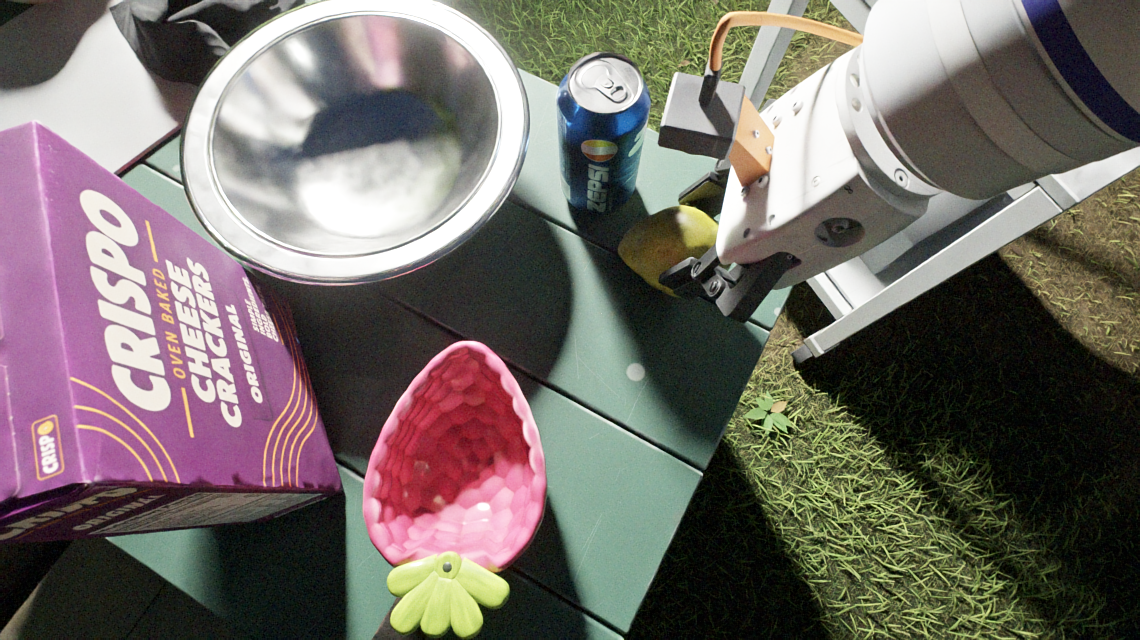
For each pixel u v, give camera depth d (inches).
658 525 14.89
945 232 31.75
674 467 15.35
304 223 16.28
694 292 14.06
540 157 18.34
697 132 10.06
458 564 12.47
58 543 35.08
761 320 16.66
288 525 14.84
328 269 14.10
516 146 15.23
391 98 18.04
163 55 18.17
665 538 14.79
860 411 37.62
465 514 14.33
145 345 9.20
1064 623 34.15
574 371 16.16
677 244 14.38
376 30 16.96
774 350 39.32
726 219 12.00
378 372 16.12
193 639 32.52
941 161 7.73
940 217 28.42
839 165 9.10
